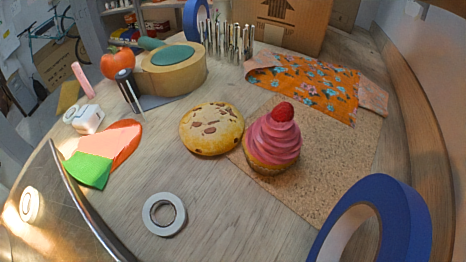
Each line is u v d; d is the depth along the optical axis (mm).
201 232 153
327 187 180
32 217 79
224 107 226
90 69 2123
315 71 312
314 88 278
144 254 133
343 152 208
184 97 268
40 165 124
